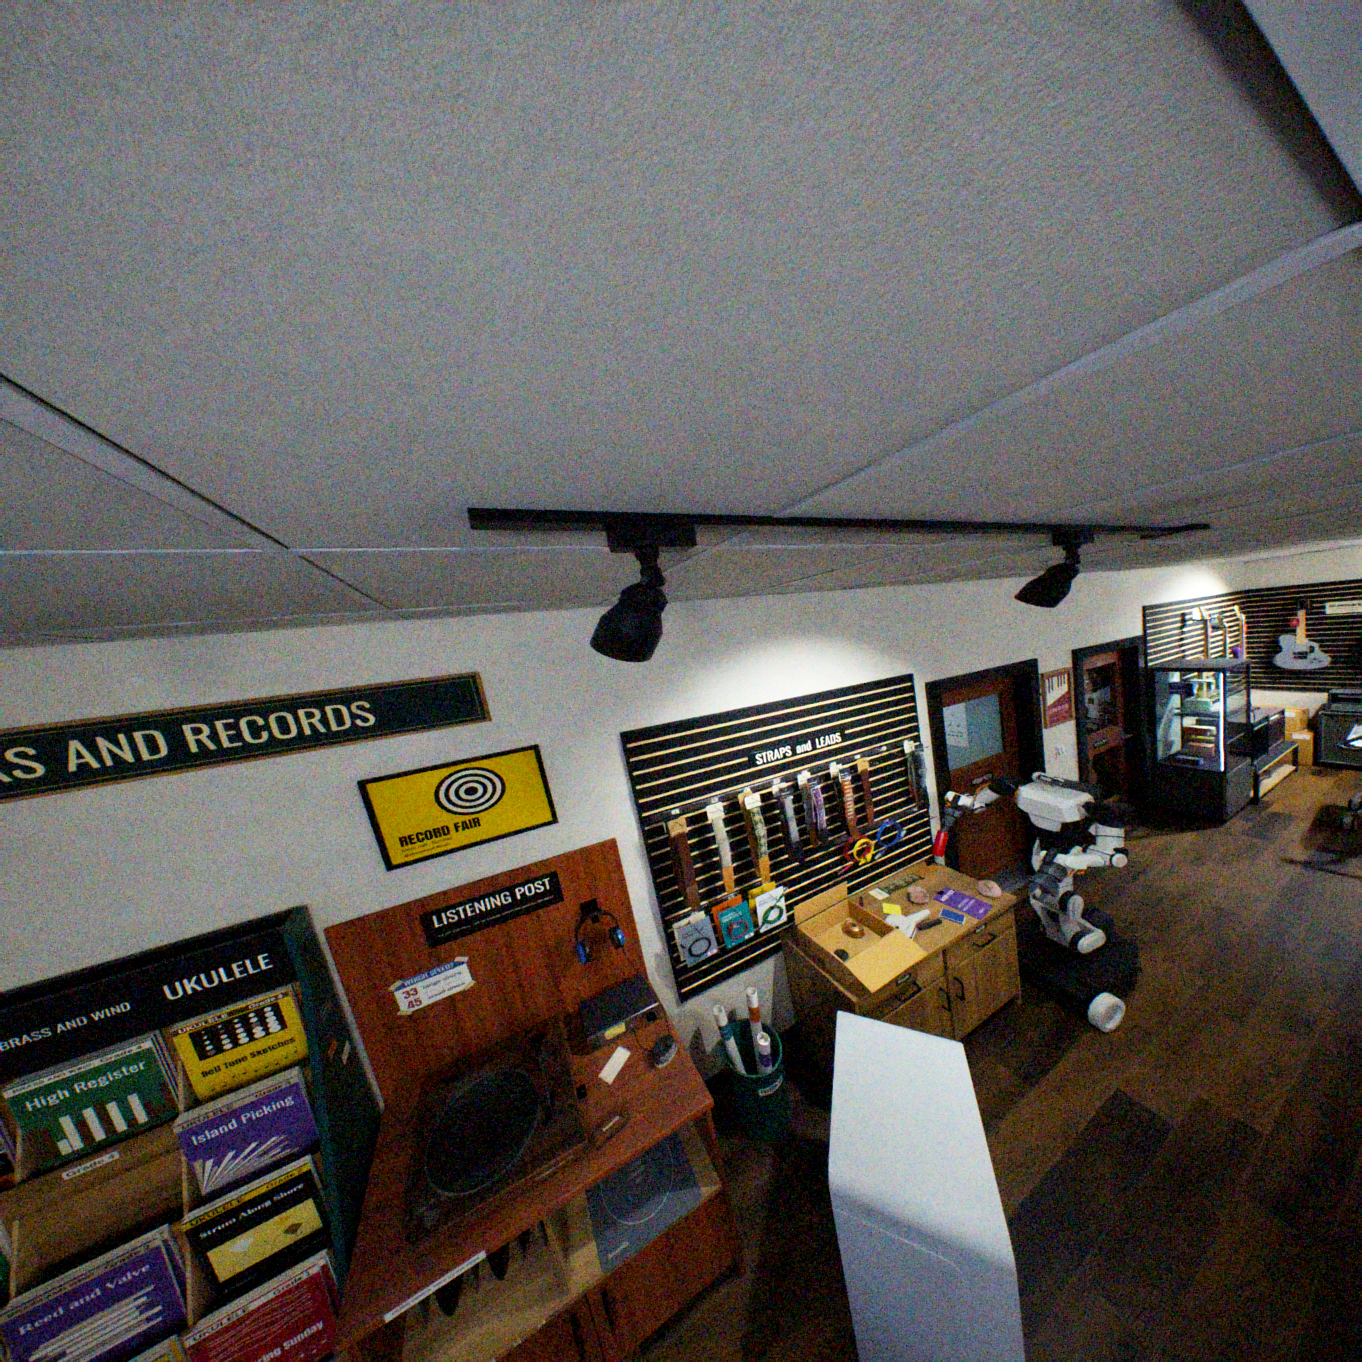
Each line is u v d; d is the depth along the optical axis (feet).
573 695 5.001
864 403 1.024
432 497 1.289
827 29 0.372
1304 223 0.640
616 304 0.644
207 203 0.450
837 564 3.814
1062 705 9.925
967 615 8.233
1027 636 9.194
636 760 5.319
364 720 4.094
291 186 0.444
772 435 1.136
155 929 3.572
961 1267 3.023
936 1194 3.211
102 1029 3.192
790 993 6.610
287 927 3.639
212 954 3.439
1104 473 1.866
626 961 5.383
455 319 0.638
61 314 0.557
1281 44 0.412
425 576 2.376
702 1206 4.064
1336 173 0.566
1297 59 0.425
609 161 0.454
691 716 5.700
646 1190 4.162
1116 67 0.423
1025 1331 3.809
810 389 0.936
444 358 0.715
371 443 0.951
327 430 0.883
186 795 3.615
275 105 0.380
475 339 0.681
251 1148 3.354
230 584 2.054
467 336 0.673
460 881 4.570
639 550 1.693
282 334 0.629
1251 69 0.438
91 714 3.358
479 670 4.552
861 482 1.613
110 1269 2.882
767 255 0.590
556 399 0.866
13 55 0.334
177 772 3.538
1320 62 0.430
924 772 7.185
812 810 6.210
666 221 0.526
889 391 0.982
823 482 1.560
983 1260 2.938
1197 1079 5.586
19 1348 2.709
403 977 4.320
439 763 4.430
